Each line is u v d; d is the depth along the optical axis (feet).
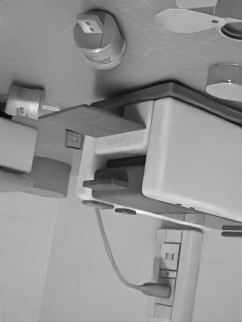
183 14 0.988
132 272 2.690
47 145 2.545
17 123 2.027
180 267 2.334
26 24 1.278
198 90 1.545
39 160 2.827
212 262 2.300
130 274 2.698
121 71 1.491
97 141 1.663
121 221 2.861
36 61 1.508
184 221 1.886
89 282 2.948
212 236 2.338
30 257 3.260
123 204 1.660
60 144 2.484
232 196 1.564
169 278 2.462
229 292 2.186
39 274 3.287
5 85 1.757
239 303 2.132
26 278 3.232
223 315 2.179
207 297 2.271
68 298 3.066
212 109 1.544
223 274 2.236
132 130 1.521
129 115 1.566
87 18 1.091
